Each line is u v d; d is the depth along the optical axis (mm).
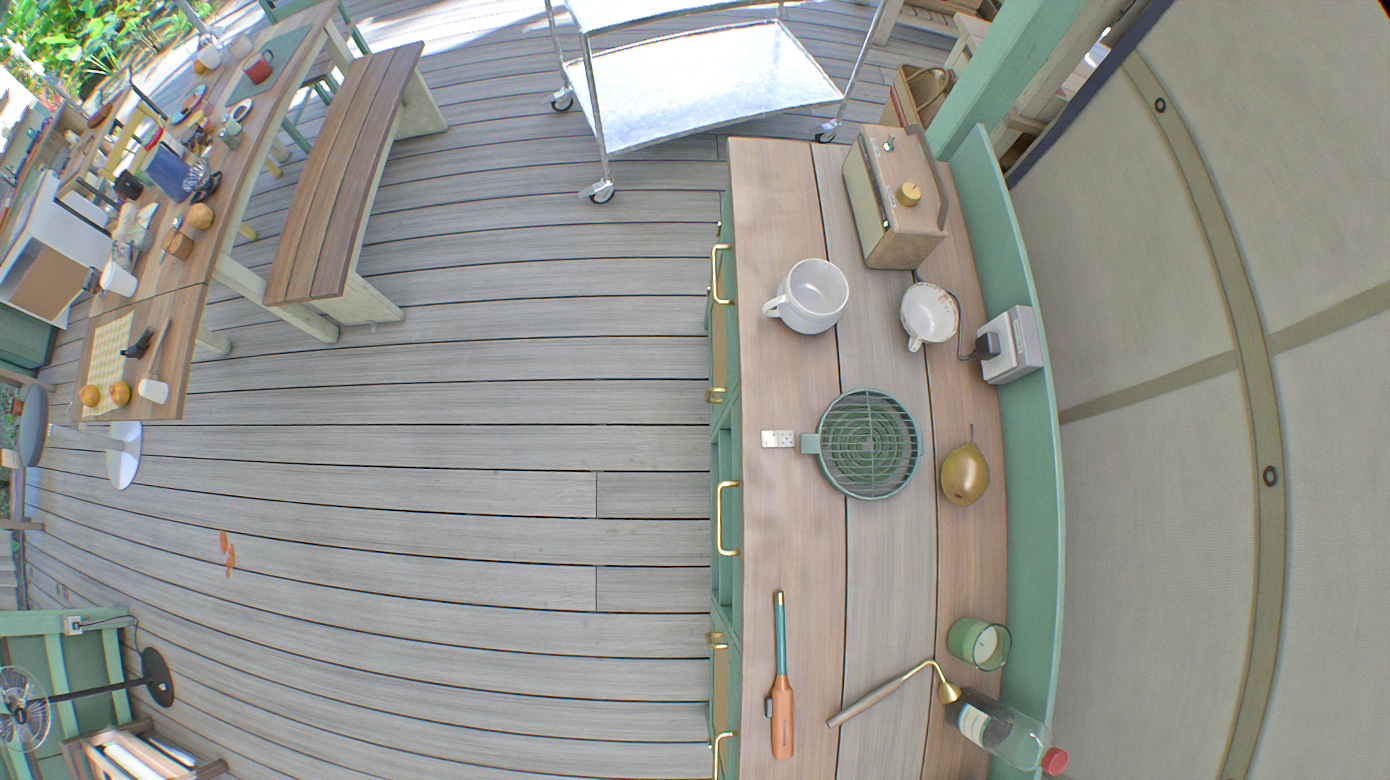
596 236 1700
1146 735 475
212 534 1503
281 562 1494
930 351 735
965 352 735
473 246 1696
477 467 1562
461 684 1440
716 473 1382
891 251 688
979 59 671
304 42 1052
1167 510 539
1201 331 461
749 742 636
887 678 651
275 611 1461
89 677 1056
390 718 1409
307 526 1520
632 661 1463
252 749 1347
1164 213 499
